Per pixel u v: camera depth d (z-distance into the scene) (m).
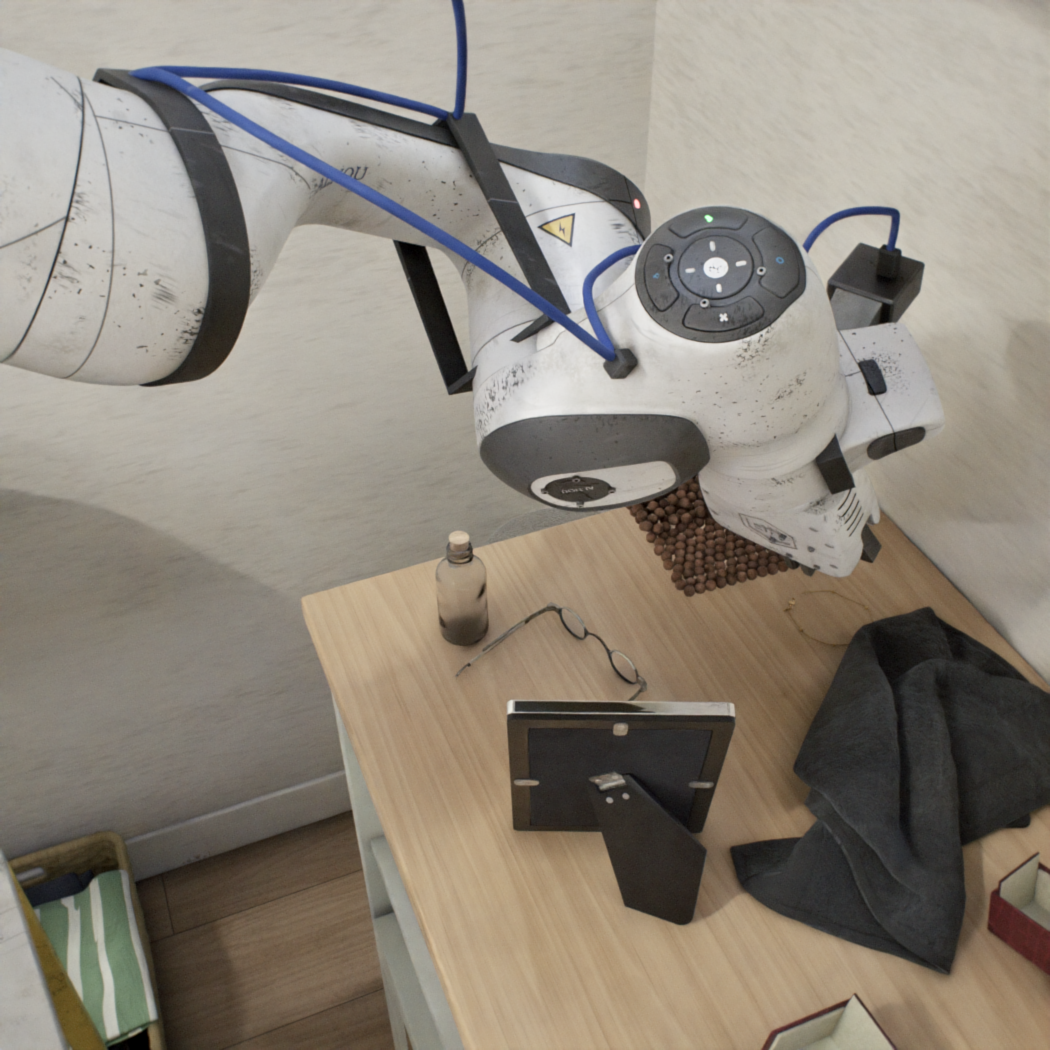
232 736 1.662
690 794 0.762
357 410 1.396
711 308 0.499
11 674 1.445
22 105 0.398
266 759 1.720
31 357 0.435
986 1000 0.731
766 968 0.748
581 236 0.579
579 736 0.691
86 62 1.050
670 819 0.736
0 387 1.209
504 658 0.941
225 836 1.779
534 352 0.556
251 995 1.636
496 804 0.840
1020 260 0.835
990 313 0.878
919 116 0.894
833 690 0.876
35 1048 0.833
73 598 1.409
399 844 0.816
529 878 0.796
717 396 0.527
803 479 0.614
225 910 1.732
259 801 1.759
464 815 0.833
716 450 0.581
